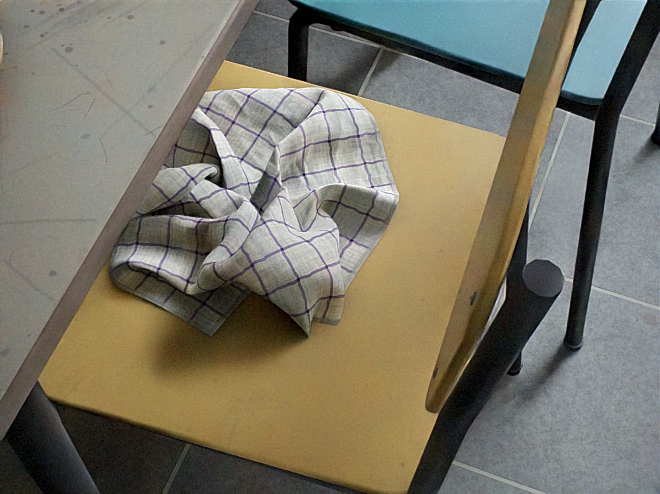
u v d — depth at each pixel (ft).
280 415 2.926
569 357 4.655
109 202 2.148
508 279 3.998
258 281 2.959
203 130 3.272
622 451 4.429
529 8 3.702
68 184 2.172
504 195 2.093
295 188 3.312
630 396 4.557
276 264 2.971
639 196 5.090
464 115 5.354
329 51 5.583
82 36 2.380
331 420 2.917
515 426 4.491
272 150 3.379
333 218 3.250
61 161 2.202
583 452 4.428
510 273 3.954
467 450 4.438
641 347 4.676
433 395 2.134
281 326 3.068
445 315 3.082
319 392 2.960
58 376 2.993
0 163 2.201
